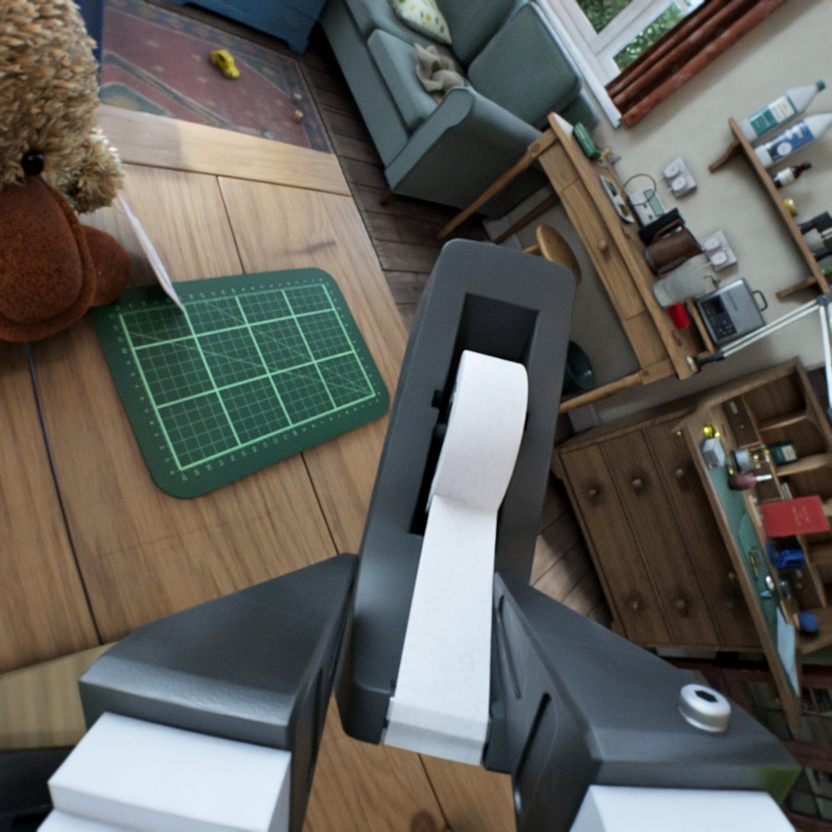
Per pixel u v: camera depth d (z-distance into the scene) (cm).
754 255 148.4
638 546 158.9
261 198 41.9
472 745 7.1
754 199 144.4
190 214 35.9
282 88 164.3
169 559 26.3
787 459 143.2
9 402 23.2
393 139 161.0
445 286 14.3
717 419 136.8
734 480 117.1
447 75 151.1
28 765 16.9
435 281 14.3
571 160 143.4
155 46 128.7
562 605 8.2
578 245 200.1
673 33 145.7
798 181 133.5
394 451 13.0
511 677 7.3
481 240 226.0
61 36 14.7
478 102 131.8
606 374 203.2
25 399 23.8
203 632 5.3
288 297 39.6
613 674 5.6
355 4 156.8
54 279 18.8
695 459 108.6
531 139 158.9
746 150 132.5
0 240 15.9
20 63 13.5
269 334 36.9
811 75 124.0
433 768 32.5
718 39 133.5
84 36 16.7
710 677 156.7
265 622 6.0
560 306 14.2
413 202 196.7
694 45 139.9
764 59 131.9
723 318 142.7
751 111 138.5
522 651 7.0
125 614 23.6
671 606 152.2
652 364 138.4
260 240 40.1
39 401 24.4
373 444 40.7
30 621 20.6
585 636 6.8
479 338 15.7
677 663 165.9
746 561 108.3
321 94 181.7
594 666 5.8
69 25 15.4
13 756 16.7
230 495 30.5
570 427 217.5
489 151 159.7
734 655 153.8
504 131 146.6
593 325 203.2
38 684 18.8
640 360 141.2
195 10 148.0
